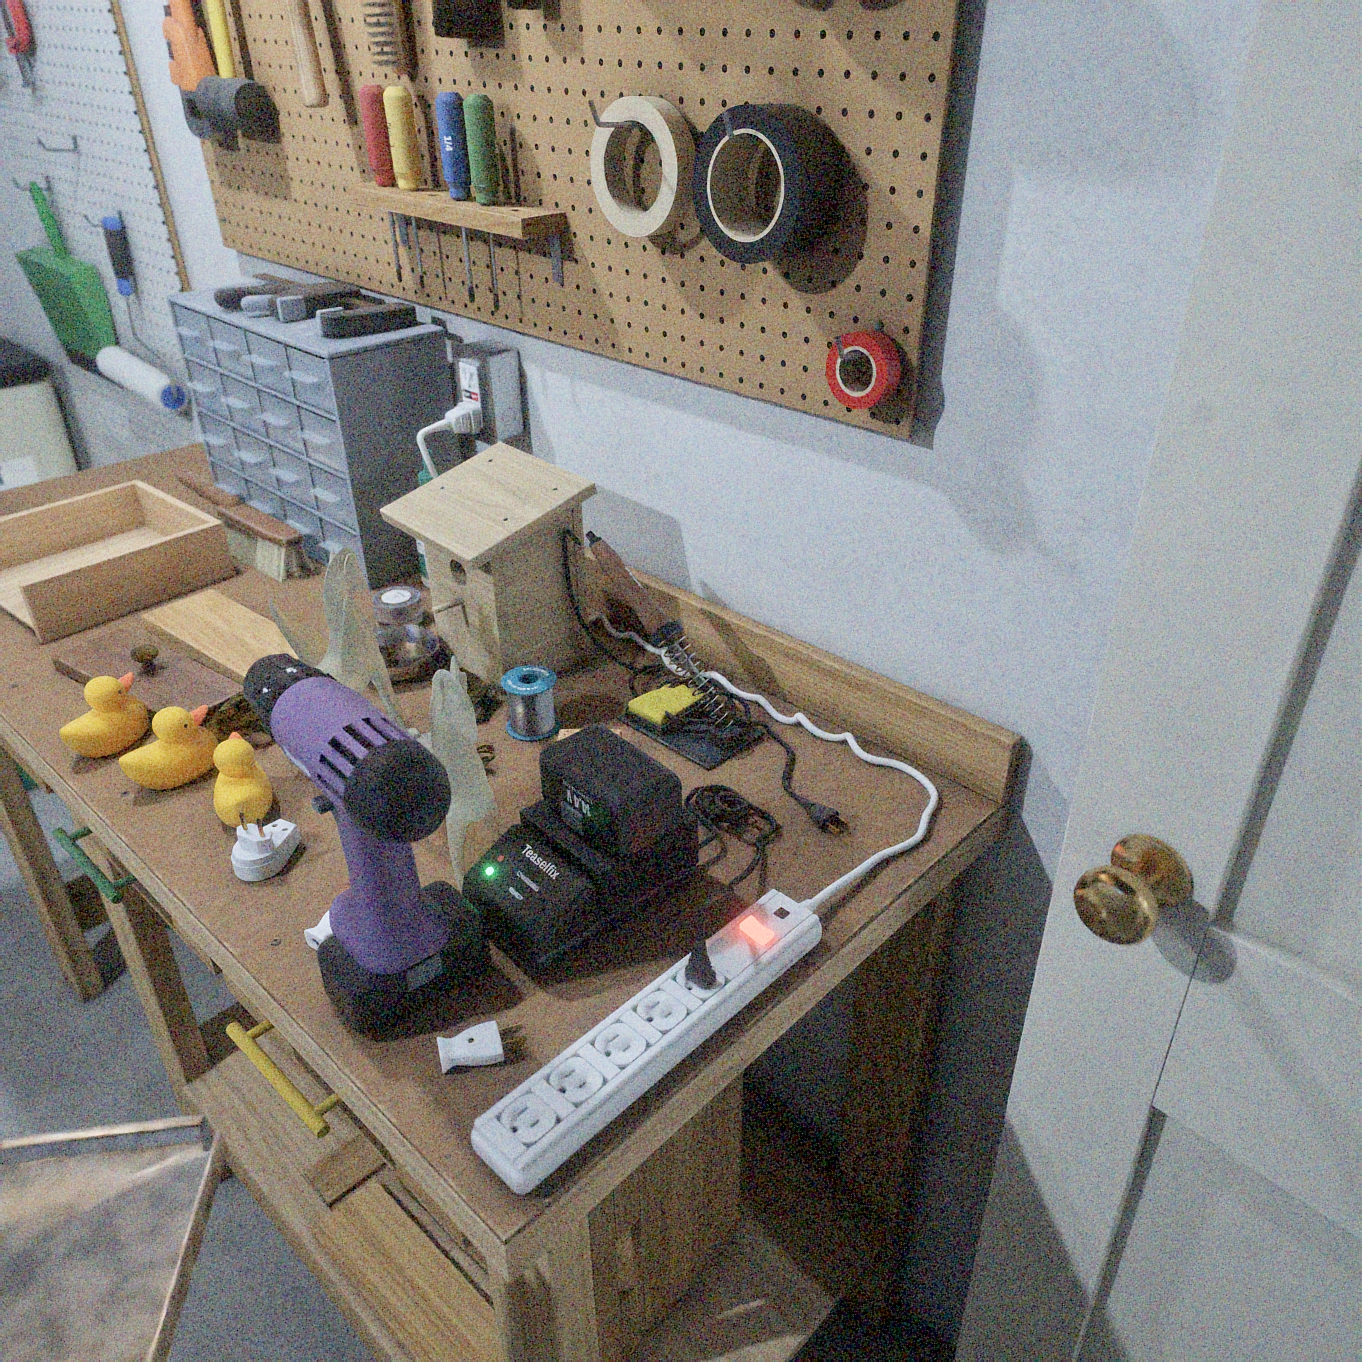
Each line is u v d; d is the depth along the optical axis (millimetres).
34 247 2132
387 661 1234
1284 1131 746
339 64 1292
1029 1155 940
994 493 930
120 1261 635
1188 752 690
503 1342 933
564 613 1206
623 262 1095
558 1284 799
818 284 945
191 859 967
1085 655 930
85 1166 685
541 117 1098
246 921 902
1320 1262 783
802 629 1151
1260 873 702
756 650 1181
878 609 1068
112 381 2131
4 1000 1983
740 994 805
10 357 2353
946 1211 1367
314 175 1417
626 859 848
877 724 1098
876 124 853
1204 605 648
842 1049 1389
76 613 1307
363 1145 1460
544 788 894
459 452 1427
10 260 2388
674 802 854
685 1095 773
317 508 1422
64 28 1738
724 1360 1240
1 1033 1921
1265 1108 750
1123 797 737
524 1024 810
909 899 945
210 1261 1574
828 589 1104
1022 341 862
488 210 1129
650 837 851
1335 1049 696
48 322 2378
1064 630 934
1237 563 625
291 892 931
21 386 2325
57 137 1916
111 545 1494
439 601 1225
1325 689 630
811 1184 1419
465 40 1132
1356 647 610
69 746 1073
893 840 985
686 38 944
